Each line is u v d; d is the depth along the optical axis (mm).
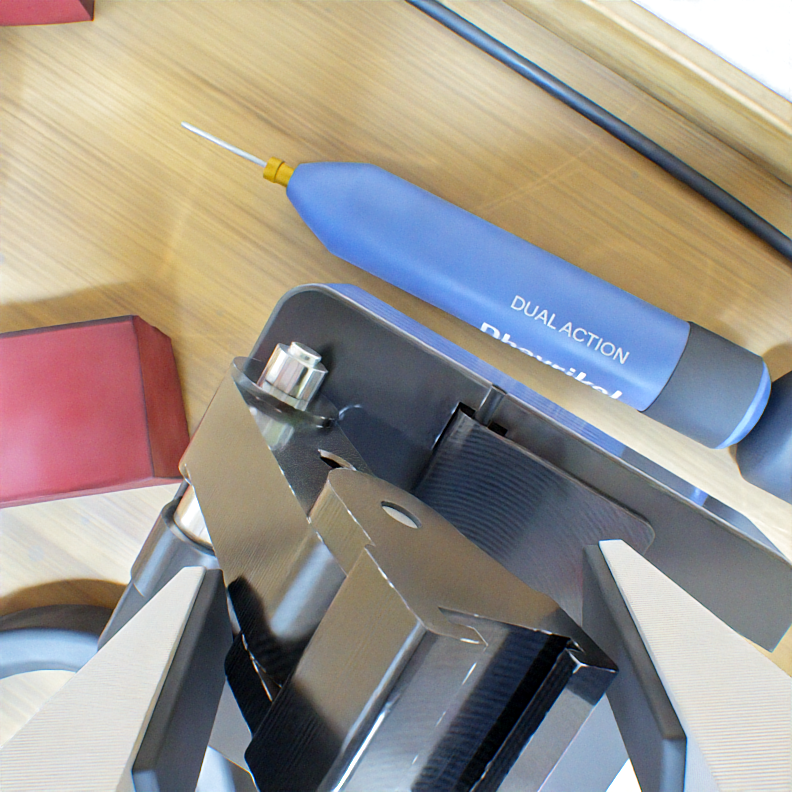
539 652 85
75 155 313
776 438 273
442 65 319
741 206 311
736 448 299
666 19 294
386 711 72
